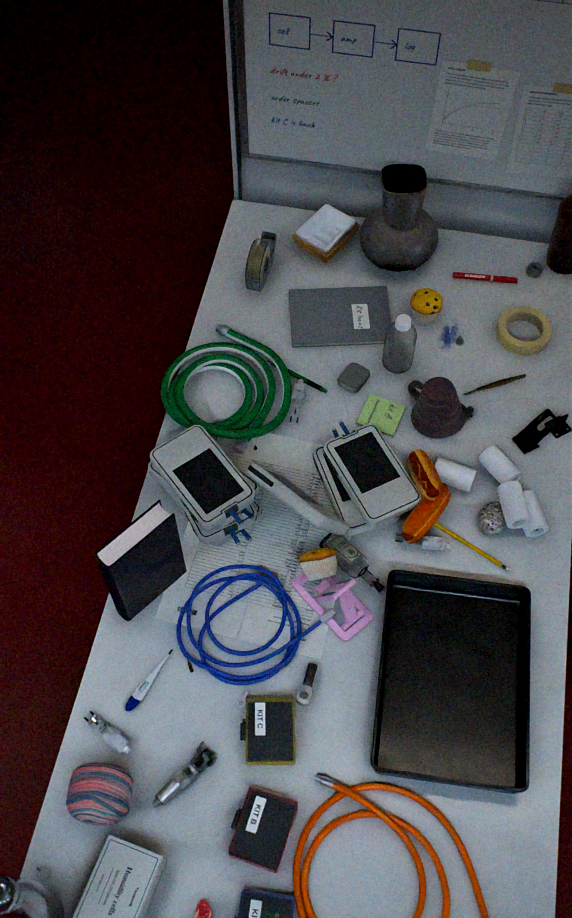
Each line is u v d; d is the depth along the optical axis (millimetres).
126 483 2676
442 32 1762
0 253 3129
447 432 1840
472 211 2124
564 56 1755
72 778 1462
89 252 3131
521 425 1874
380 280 2069
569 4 1672
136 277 3074
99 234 3173
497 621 1659
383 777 1524
